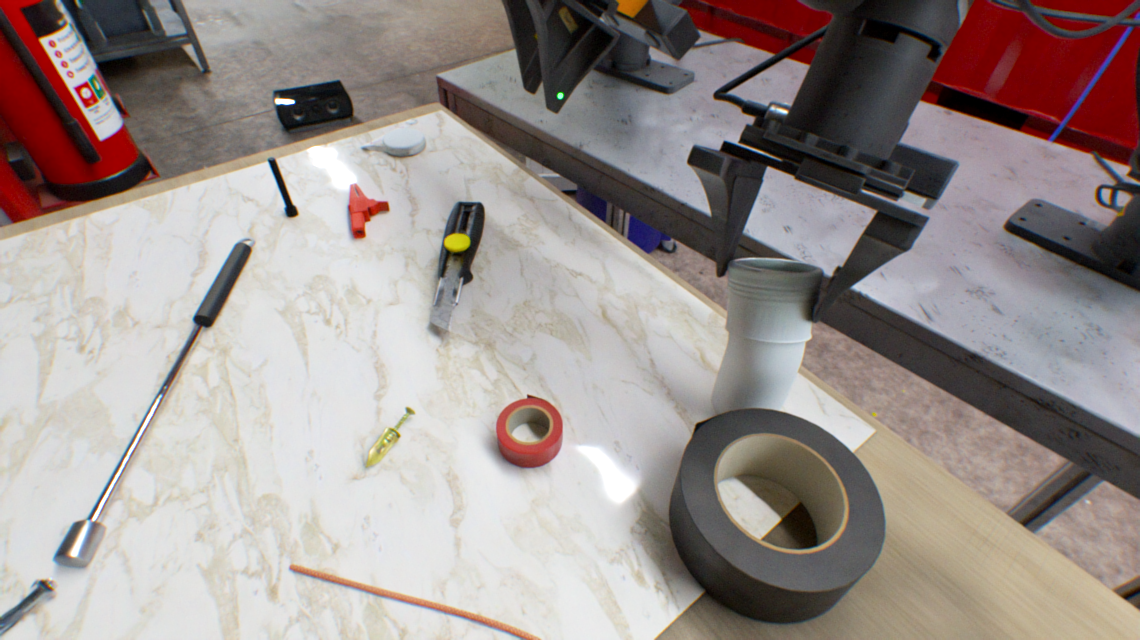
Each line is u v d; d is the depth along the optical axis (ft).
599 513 1.219
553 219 1.987
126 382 1.452
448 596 1.095
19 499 1.223
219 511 1.210
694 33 1.502
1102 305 1.621
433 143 2.361
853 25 0.900
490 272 1.779
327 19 12.183
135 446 1.278
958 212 1.945
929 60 0.888
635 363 1.521
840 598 1.047
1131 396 1.388
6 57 2.681
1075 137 7.417
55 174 3.091
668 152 2.213
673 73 2.683
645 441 1.348
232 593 1.093
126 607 1.073
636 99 2.551
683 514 1.085
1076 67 7.110
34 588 1.095
